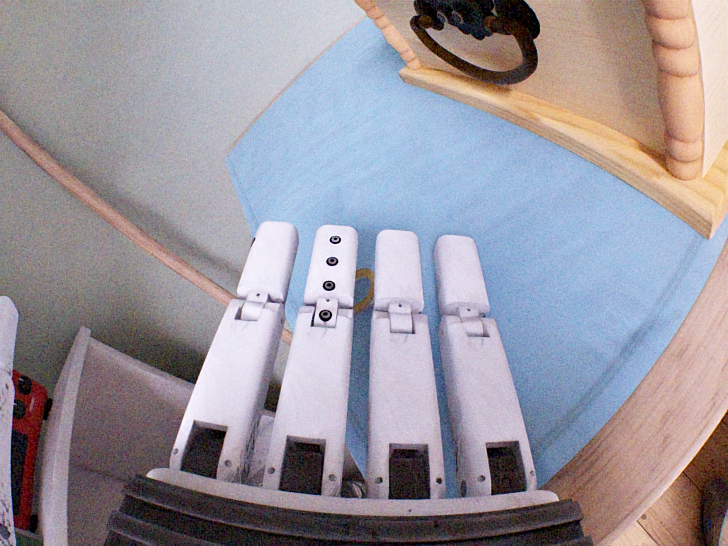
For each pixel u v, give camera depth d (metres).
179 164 0.504
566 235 0.108
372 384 0.078
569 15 0.073
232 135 0.520
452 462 0.096
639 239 0.089
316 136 0.289
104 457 0.513
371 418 0.071
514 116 0.142
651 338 0.075
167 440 0.560
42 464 0.299
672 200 0.079
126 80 0.398
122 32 0.355
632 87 0.074
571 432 0.078
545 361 0.094
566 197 0.114
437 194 0.159
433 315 0.128
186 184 0.526
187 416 0.064
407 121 0.209
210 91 0.469
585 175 0.112
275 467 0.058
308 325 0.088
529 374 0.095
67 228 0.456
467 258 0.109
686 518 0.380
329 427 0.066
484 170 0.147
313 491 0.056
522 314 0.106
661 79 0.056
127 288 0.559
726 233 0.067
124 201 0.488
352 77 0.320
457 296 0.099
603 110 0.096
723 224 0.068
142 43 0.380
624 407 0.073
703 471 0.409
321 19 0.476
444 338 0.095
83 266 0.499
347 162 0.229
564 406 0.083
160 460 0.578
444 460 0.098
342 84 0.326
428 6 0.133
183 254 0.581
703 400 0.057
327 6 0.467
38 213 0.416
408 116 0.211
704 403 0.057
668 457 0.057
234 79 0.475
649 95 0.070
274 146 0.351
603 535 0.058
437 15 0.123
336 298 0.099
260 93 0.504
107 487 0.514
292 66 0.502
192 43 0.416
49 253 0.455
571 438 0.078
